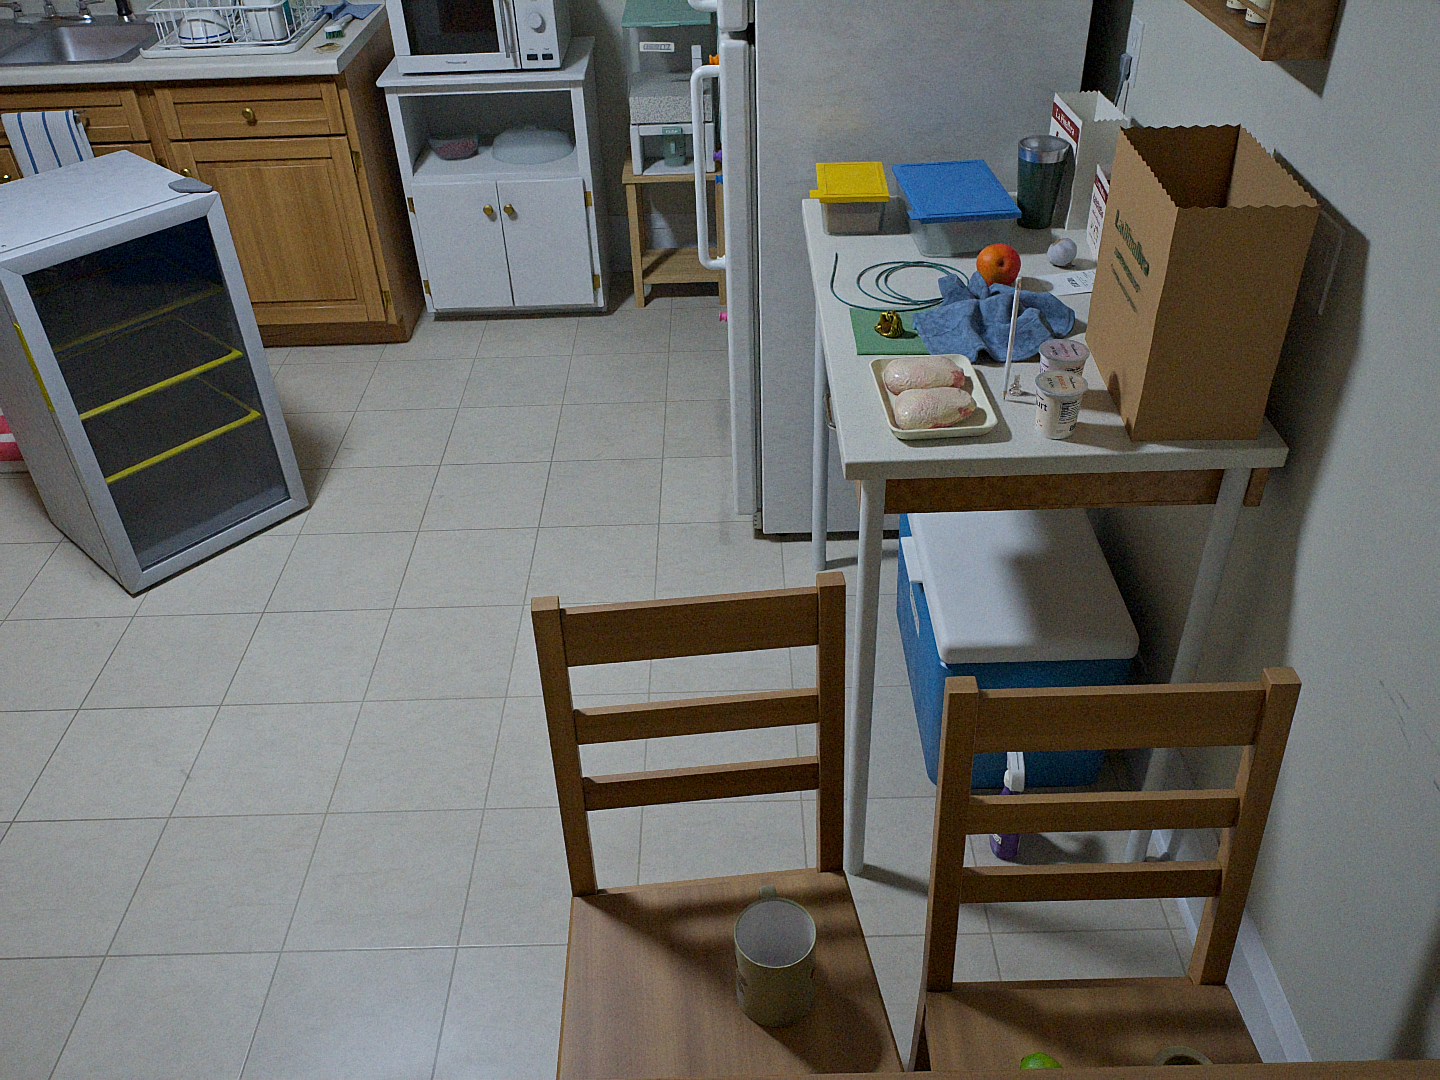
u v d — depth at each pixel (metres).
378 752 2.449
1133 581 2.347
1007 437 1.656
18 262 2.397
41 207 2.601
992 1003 1.467
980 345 1.805
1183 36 2.008
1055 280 2.045
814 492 2.749
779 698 1.498
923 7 2.229
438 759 2.429
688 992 1.492
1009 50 2.276
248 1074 1.902
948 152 2.391
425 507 3.144
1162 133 1.682
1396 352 1.393
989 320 1.873
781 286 2.559
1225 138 1.684
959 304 1.889
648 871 2.191
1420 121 1.331
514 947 2.072
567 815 1.548
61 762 2.455
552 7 3.379
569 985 1.505
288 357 3.840
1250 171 1.641
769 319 2.605
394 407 3.564
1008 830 1.371
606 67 3.885
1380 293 1.424
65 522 3.006
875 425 1.692
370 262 3.636
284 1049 1.934
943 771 1.315
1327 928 1.602
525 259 3.823
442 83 3.485
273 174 3.475
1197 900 2.026
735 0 2.220
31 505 3.210
